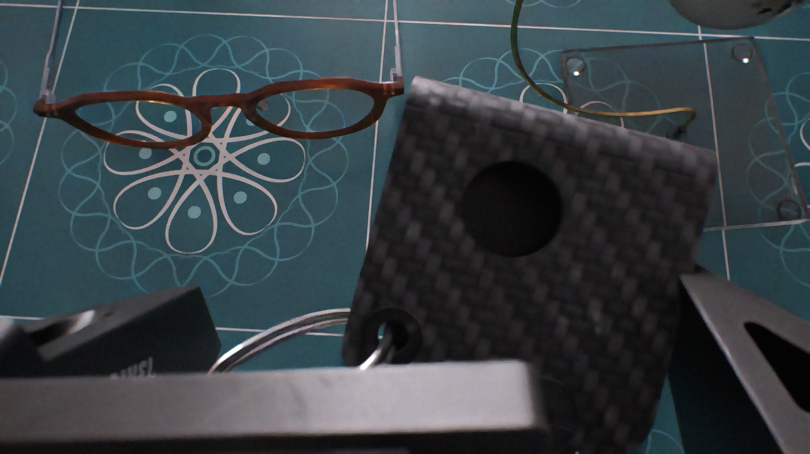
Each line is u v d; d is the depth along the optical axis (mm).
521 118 104
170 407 52
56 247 244
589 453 100
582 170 102
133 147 258
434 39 275
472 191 123
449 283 103
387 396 51
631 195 102
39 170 255
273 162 256
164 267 241
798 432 72
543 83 268
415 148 104
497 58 272
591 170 102
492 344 102
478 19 279
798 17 279
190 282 239
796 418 74
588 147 102
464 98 105
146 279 239
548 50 273
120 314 90
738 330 88
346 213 248
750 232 246
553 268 102
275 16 279
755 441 77
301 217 248
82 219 248
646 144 103
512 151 103
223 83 268
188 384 54
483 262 102
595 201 102
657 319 101
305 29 277
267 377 54
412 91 105
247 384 53
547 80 268
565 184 102
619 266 101
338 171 254
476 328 102
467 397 50
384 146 258
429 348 102
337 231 246
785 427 73
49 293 238
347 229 246
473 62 271
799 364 85
